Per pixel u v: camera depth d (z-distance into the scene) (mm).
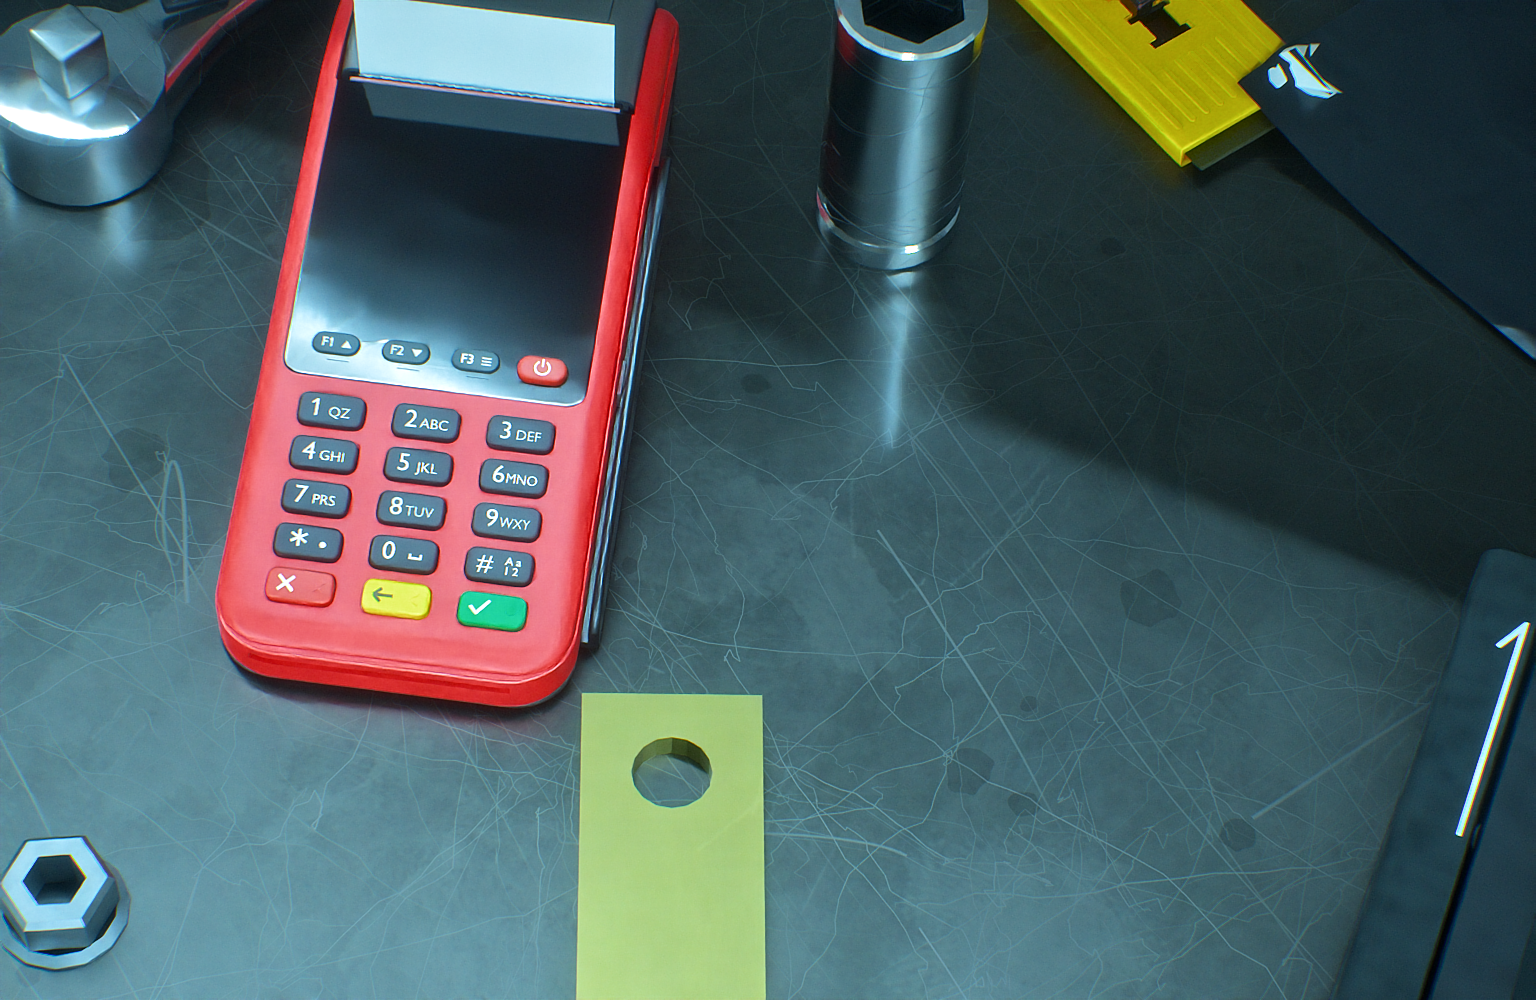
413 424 806
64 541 821
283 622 794
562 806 791
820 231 875
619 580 822
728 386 851
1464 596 829
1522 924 729
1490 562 791
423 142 834
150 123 861
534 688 795
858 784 797
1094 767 801
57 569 817
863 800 795
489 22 819
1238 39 902
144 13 877
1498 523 839
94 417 839
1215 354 861
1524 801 750
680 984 762
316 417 806
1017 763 801
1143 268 874
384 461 805
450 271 822
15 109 855
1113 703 810
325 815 787
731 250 872
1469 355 864
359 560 798
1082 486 840
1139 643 819
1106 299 869
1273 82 893
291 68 896
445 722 801
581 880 774
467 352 814
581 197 829
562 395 811
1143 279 872
